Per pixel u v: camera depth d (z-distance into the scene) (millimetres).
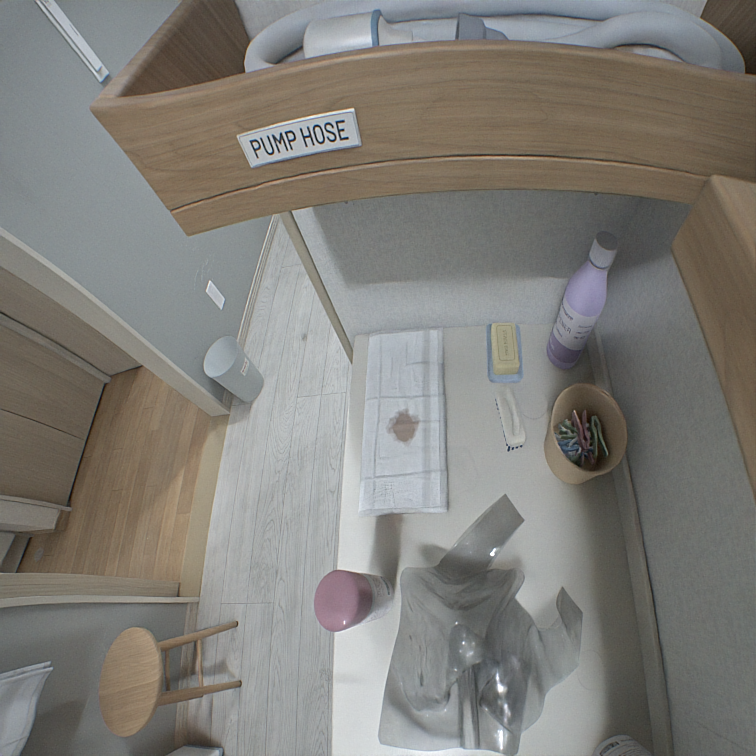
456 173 182
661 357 382
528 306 567
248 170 161
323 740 1109
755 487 56
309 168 168
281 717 1126
